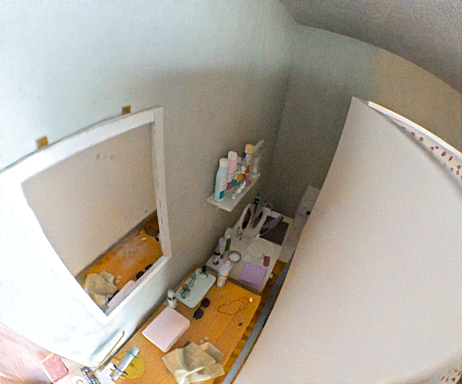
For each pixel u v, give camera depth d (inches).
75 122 12.23
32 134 9.46
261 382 13.04
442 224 3.56
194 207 35.55
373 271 7.39
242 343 57.39
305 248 34.33
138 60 14.56
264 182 85.80
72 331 17.01
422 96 38.57
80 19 8.28
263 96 45.97
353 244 11.81
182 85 20.98
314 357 8.08
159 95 18.74
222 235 58.15
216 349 29.89
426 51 21.05
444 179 3.90
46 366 24.78
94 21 9.26
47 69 8.42
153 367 25.70
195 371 24.68
